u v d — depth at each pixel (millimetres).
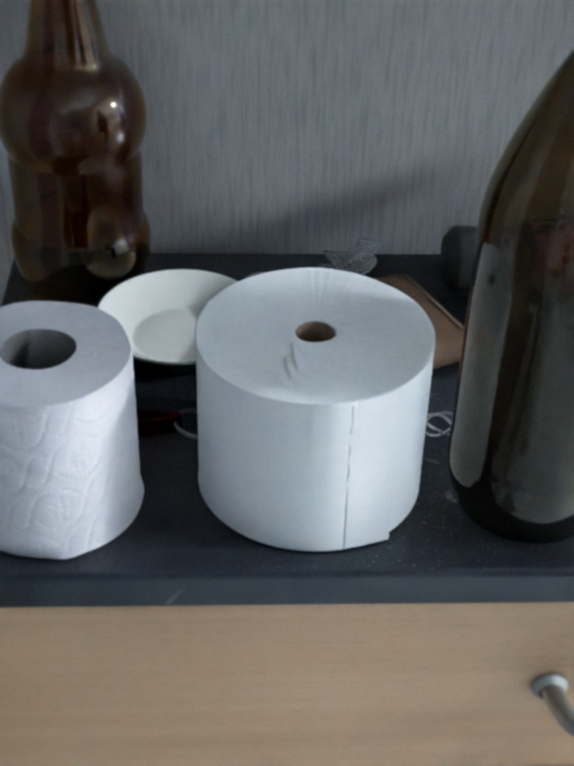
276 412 612
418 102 867
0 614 677
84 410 606
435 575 656
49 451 612
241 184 899
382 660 711
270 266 896
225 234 923
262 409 615
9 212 905
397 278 854
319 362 633
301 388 615
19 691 714
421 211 918
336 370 628
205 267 893
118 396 623
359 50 844
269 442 625
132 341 802
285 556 661
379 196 909
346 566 656
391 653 708
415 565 658
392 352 642
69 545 651
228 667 709
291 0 822
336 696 728
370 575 654
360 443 625
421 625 695
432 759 766
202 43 836
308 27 833
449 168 898
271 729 743
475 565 660
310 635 696
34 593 652
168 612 681
